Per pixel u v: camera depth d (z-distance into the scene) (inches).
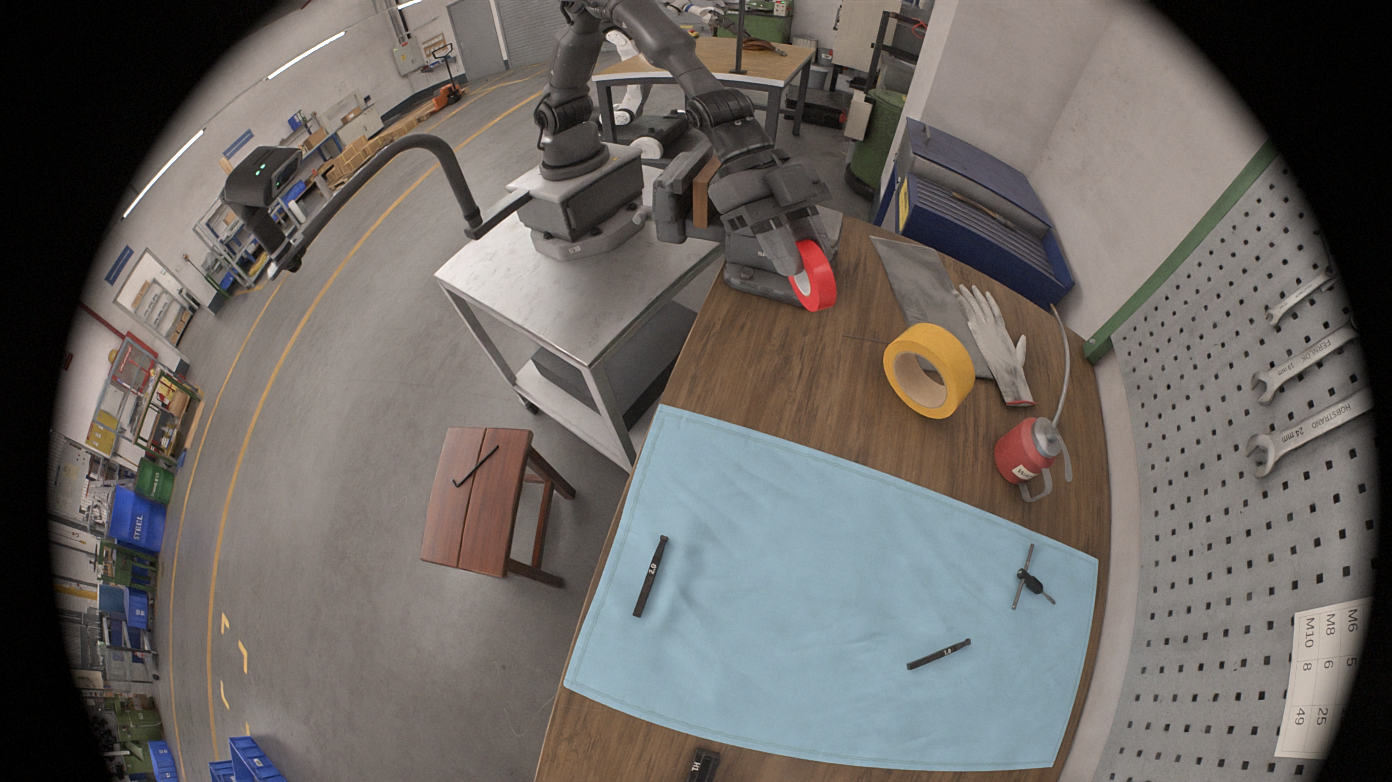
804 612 17.88
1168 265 10.32
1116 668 14.82
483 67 123.57
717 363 20.96
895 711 16.63
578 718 16.43
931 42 21.92
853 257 23.53
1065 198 23.33
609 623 17.60
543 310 26.55
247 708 37.62
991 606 17.90
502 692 46.59
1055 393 21.55
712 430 19.95
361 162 92.01
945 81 23.18
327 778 37.67
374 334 61.90
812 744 16.28
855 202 71.84
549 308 26.59
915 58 52.36
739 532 18.74
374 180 88.29
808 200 12.35
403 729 43.51
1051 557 18.56
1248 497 5.89
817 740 16.33
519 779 43.21
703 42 49.43
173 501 49.27
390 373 59.04
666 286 27.07
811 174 11.88
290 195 86.10
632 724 16.46
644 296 26.81
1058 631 17.41
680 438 19.82
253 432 56.44
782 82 38.81
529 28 96.33
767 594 18.06
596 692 16.77
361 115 91.95
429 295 63.92
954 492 19.45
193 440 56.44
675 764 16.00
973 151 28.59
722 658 17.32
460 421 56.33
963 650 17.34
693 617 17.76
